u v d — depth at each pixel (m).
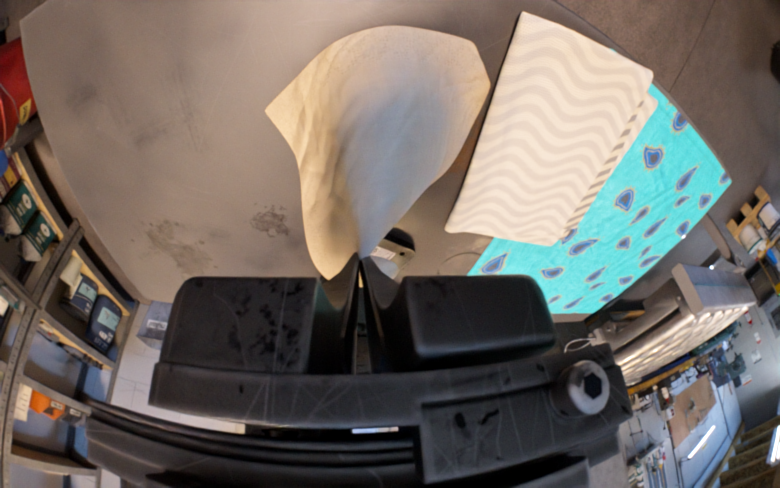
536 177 0.225
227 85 0.147
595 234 0.301
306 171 0.177
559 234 0.293
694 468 1.489
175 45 0.113
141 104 0.137
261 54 0.136
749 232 1.092
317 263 0.186
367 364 0.235
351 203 0.132
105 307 1.210
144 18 0.089
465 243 0.301
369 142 0.125
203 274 0.311
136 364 1.332
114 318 1.300
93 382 1.105
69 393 0.897
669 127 0.173
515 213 0.260
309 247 0.184
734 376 2.213
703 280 0.545
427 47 0.132
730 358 2.766
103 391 1.111
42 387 0.533
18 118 0.199
